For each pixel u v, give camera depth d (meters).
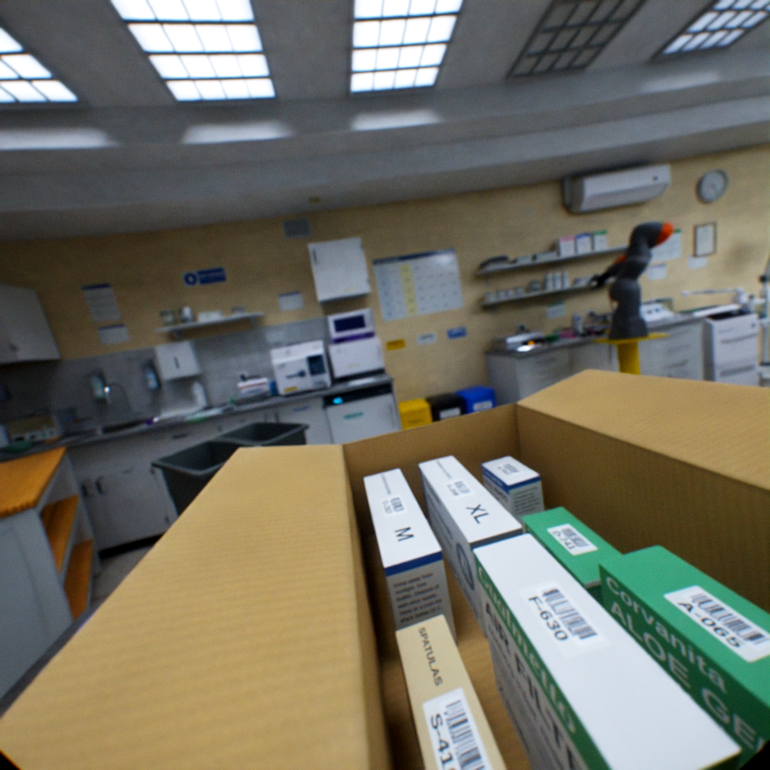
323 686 0.162
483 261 3.008
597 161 2.819
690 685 0.235
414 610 0.331
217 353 2.716
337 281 2.513
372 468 0.549
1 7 1.316
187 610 0.207
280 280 2.740
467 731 0.216
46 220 2.190
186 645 0.184
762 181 3.377
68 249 2.480
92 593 1.913
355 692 0.160
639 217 3.215
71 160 1.940
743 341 2.857
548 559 0.260
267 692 0.160
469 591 0.374
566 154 2.553
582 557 0.361
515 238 3.034
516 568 0.256
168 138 1.901
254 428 1.800
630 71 2.304
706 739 0.152
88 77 1.667
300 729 0.146
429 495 0.502
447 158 2.401
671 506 0.329
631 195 2.987
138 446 2.160
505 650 0.254
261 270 2.706
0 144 1.795
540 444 0.528
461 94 2.137
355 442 0.539
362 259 2.524
